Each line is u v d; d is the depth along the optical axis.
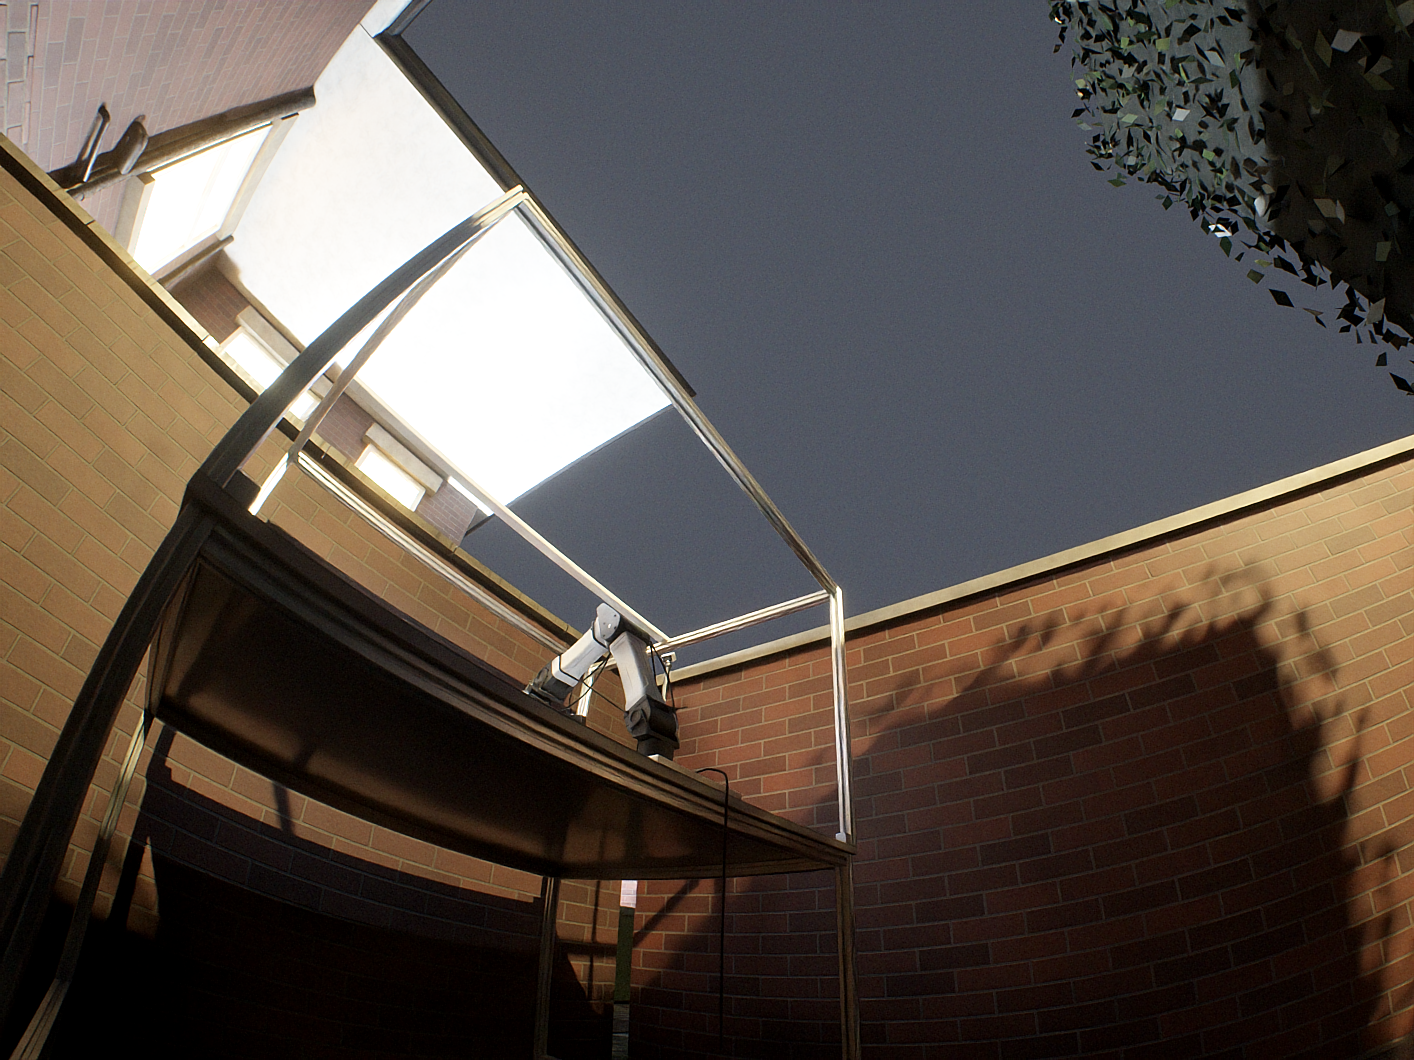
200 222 1.958
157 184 1.242
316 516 1.291
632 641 1.070
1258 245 0.888
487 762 0.703
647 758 0.710
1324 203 0.571
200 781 0.785
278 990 0.753
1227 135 0.711
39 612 0.456
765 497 1.369
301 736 0.681
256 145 1.860
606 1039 1.618
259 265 2.874
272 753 0.793
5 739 0.341
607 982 1.751
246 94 1.367
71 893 0.385
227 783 0.855
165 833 0.650
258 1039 0.635
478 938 1.380
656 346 4.434
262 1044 0.636
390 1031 0.974
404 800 0.957
